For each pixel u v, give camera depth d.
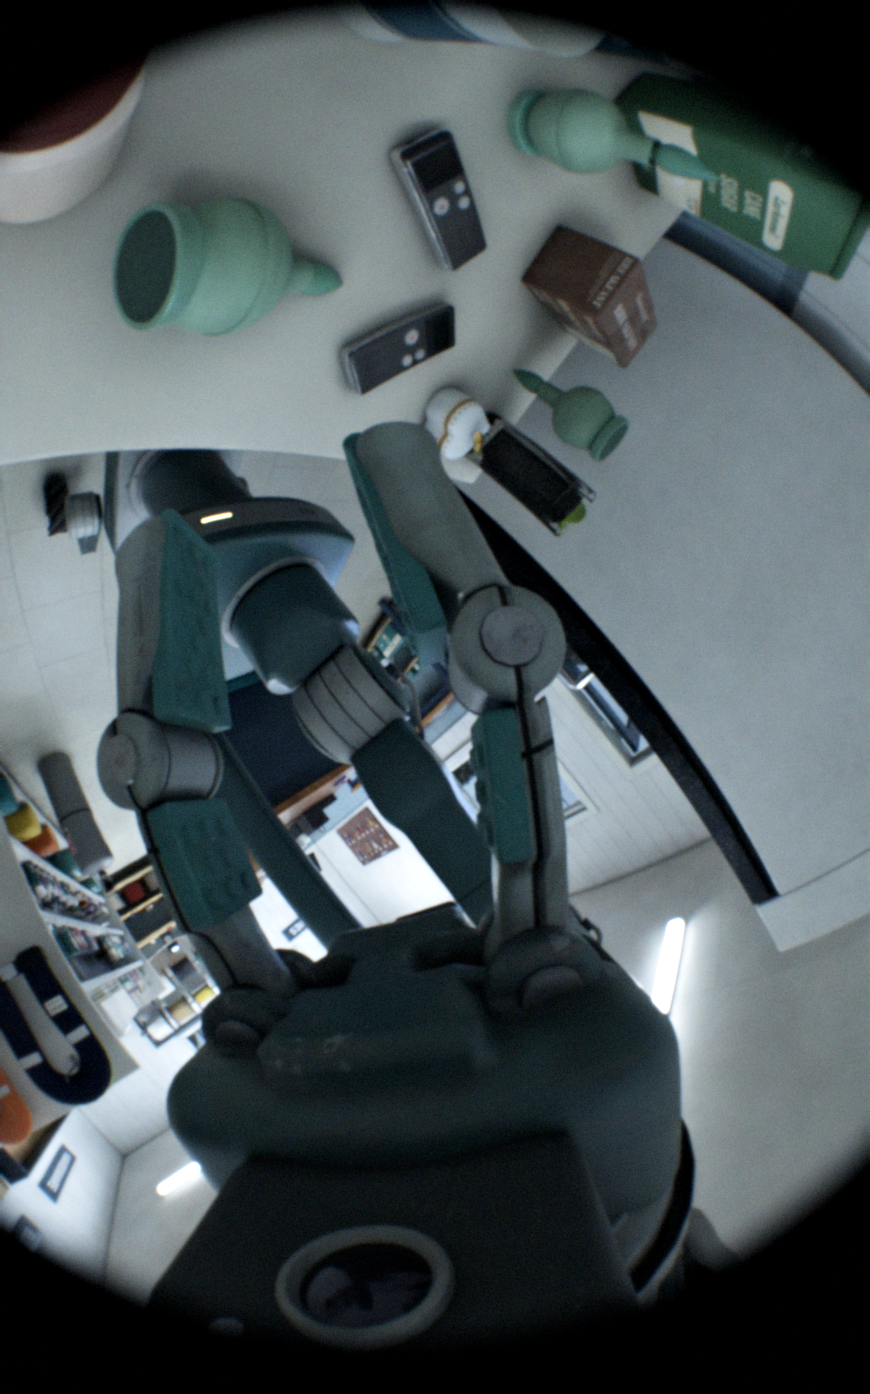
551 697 2.462
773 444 0.270
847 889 0.291
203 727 0.051
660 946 1.533
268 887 4.609
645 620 0.462
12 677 0.957
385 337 0.185
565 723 2.449
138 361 0.118
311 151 0.064
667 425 0.352
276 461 1.209
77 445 0.128
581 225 0.154
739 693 0.397
